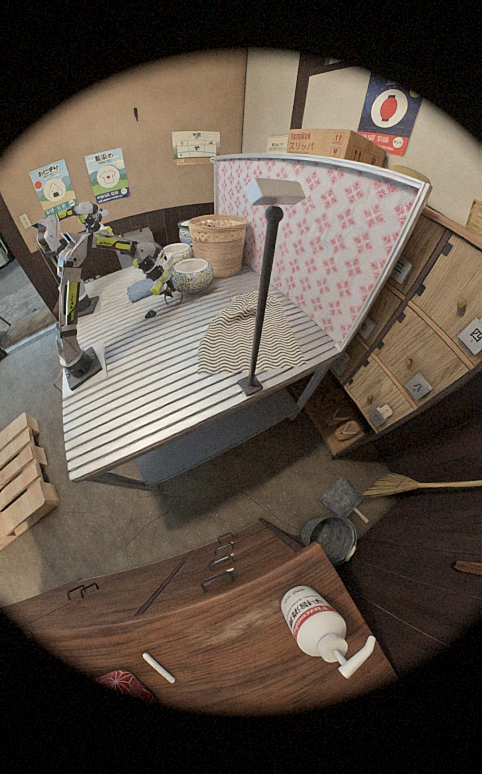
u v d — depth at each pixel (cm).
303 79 38.9
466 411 59.1
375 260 44.9
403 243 34.6
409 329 50.3
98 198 101.6
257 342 44.2
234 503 103.2
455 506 54.6
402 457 101.6
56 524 79.3
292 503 104.3
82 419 51.1
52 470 97.7
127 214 125.6
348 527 79.9
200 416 55.3
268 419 108.8
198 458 94.9
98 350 64.8
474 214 23.2
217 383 62.9
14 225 74.7
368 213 38.6
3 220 65.8
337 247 53.6
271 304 83.8
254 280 96.3
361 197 37.3
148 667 13.1
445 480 73.2
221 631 19.4
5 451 84.8
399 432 100.6
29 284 244.8
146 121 69.3
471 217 24.5
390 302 53.1
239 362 66.2
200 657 15.9
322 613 15.5
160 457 93.3
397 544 62.4
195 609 21.5
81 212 54.8
